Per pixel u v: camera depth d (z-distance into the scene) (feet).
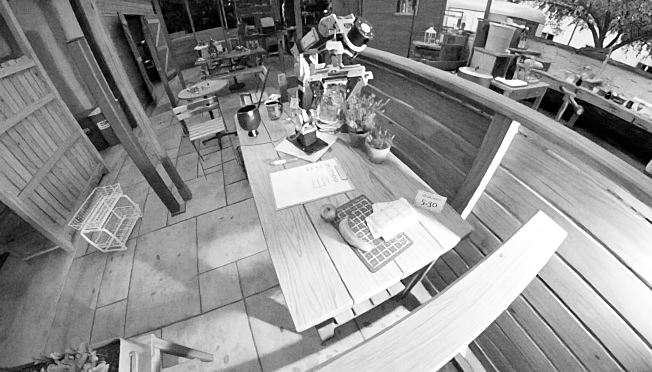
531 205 1.882
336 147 3.495
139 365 1.633
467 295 1.150
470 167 2.345
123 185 6.879
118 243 5.018
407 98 3.145
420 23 14.682
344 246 2.176
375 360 0.940
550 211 1.702
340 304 1.750
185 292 4.178
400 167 3.097
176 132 9.779
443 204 2.386
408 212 2.348
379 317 3.891
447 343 0.969
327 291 1.837
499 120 1.830
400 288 3.512
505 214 2.205
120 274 4.332
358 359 0.947
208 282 4.388
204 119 10.665
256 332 3.683
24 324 2.956
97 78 3.043
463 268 3.083
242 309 4.001
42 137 4.374
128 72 10.616
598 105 7.482
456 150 2.632
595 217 1.320
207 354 3.139
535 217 1.547
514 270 1.232
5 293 3.350
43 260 4.309
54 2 5.336
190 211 5.937
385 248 2.135
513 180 2.012
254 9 20.022
